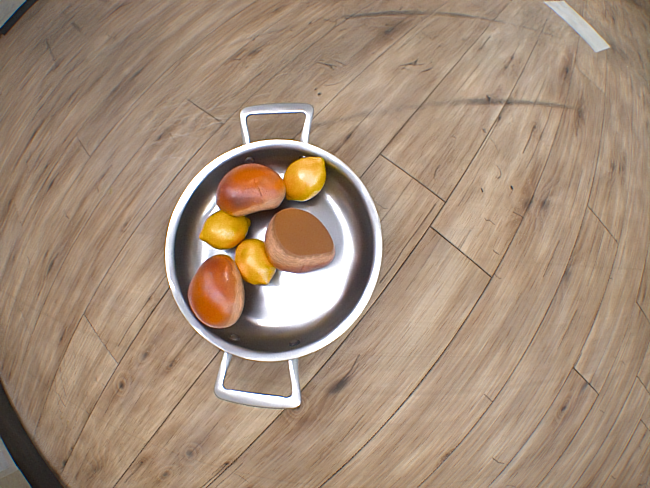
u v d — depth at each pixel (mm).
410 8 510
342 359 372
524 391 340
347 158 431
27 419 350
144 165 453
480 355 360
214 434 354
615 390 312
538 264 381
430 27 493
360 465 335
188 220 396
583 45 493
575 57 480
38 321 402
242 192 333
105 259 420
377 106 449
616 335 337
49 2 878
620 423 291
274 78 474
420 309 380
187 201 382
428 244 398
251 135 449
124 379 375
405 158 427
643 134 423
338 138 439
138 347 386
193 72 495
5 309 413
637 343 326
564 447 304
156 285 405
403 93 453
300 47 489
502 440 325
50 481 293
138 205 437
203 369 376
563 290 368
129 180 449
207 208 416
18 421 342
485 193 409
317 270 396
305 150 385
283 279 395
